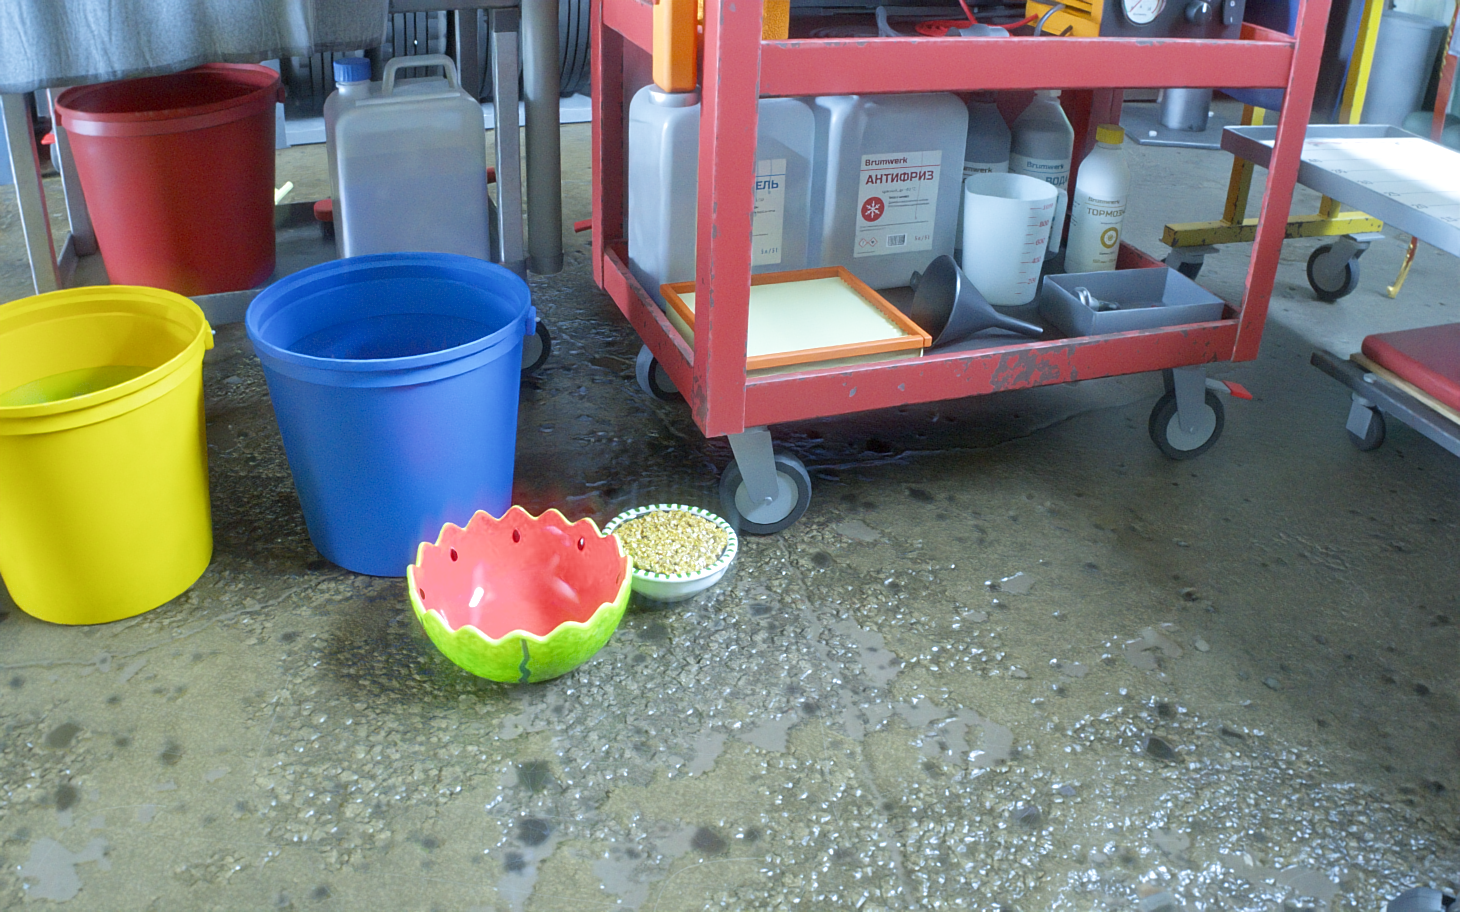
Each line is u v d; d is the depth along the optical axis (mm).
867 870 939
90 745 1017
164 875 896
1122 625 1230
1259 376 1777
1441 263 2300
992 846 963
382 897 895
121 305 1262
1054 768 1044
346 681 1117
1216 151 2959
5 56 1180
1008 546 1354
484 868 927
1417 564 1336
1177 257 1881
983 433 1587
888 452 1535
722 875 932
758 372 1261
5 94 1194
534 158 1569
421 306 1378
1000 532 1379
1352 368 1585
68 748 1011
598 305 1919
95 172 1422
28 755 999
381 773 1013
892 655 1180
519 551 1231
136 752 1014
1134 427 1617
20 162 1314
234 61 1269
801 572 1299
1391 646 1198
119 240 1469
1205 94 3029
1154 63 1199
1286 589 1289
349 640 1169
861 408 1273
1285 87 1272
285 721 1064
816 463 1505
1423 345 1600
